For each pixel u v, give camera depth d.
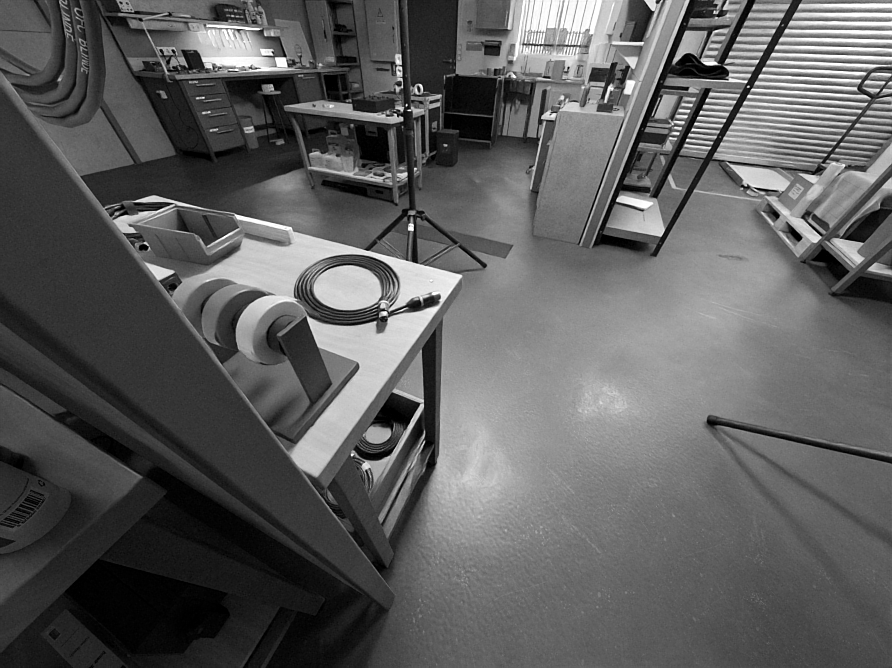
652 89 1.830
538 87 4.886
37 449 0.301
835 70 3.929
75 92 0.183
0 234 0.088
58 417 1.286
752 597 0.925
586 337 1.753
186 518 0.843
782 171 4.283
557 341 1.721
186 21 3.674
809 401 1.469
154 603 0.549
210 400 0.164
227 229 0.670
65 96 0.191
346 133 5.433
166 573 0.371
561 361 1.610
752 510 1.104
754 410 1.422
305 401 0.381
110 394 0.125
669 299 2.055
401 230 2.695
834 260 2.541
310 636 0.835
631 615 0.886
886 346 1.777
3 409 0.332
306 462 0.340
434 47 5.483
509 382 1.497
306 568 0.942
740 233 2.880
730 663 0.822
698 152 4.915
